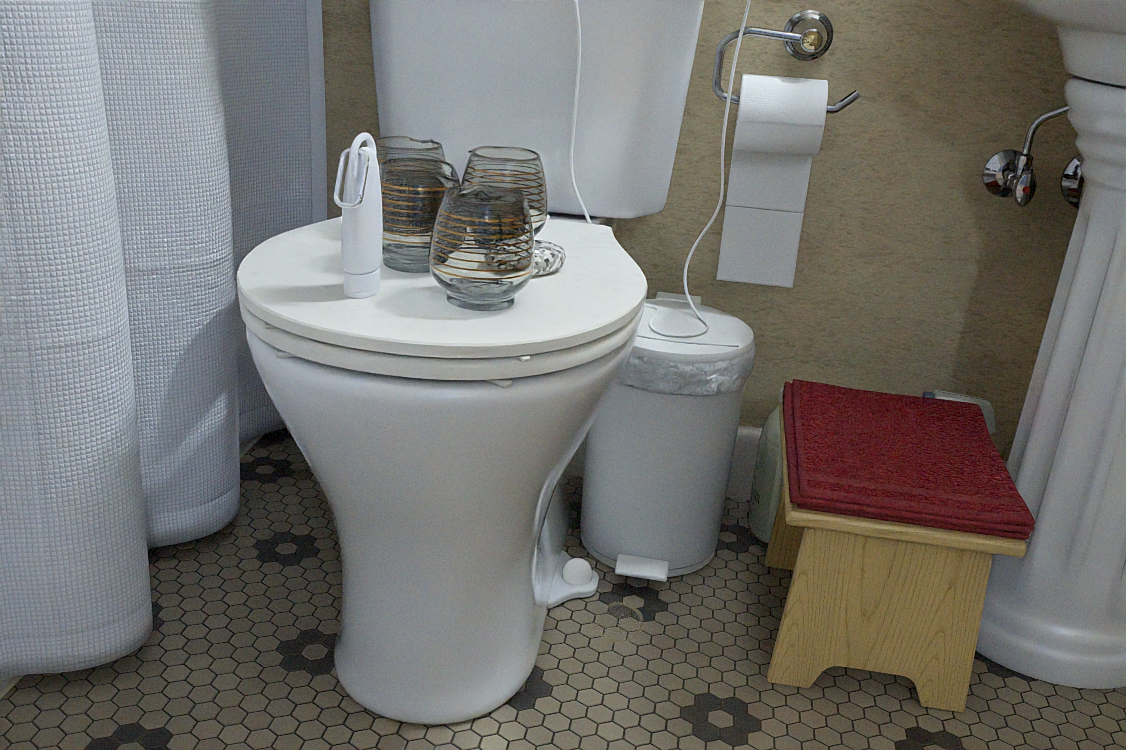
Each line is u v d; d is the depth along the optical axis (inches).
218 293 49.34
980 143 54.18
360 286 35.97
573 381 35.66
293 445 64.77
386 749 41.54
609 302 37.56
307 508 58.07
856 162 55.46
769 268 56.94
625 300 37.89
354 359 33.37
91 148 36.98
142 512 43.39
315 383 34.08
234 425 52.85
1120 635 48.10
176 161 45.85
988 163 54.30
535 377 34.88
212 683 44.32
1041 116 50.67
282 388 35.29
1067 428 46.16
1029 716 46.25
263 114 56.76
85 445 39.73
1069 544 47.45
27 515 39.75
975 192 55.05
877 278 57.40
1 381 37.67
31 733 40.86
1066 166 53.85
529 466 37.27
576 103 47.29
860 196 56.03
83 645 42.48
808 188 56.31
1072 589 47.70
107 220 38.22
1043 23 51.79
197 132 46.15
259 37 55.23
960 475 45.57
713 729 44.02
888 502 42.58
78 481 40.02
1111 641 47.95
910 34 52.90
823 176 55.97
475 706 43.12
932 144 54.56
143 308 47.16
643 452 51.46
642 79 48.22
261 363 35.97
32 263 36.58
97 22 42.43
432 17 48.43
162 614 48.37
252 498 58.57
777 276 57.02
